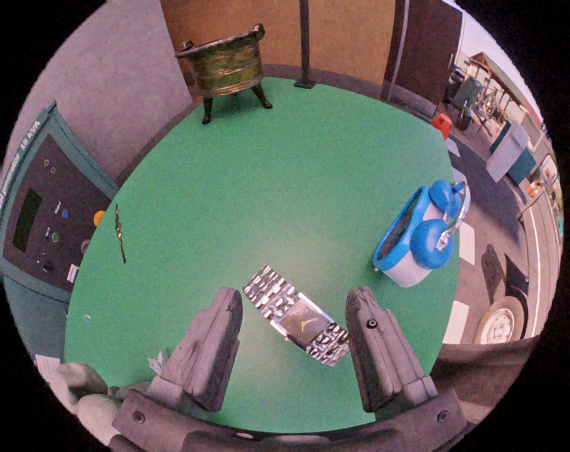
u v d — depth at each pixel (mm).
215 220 288
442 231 111
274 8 951
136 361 181
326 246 259
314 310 89
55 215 235
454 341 646
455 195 125
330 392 166
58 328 201
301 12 240
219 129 398
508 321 302
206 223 287
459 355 245
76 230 334
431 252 113
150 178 349
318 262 250
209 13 1054
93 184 366
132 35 399
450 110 1981
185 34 1412
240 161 340
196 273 252
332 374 179
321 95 452
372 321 67
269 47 1526
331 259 250
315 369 185
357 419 134
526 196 1035
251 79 325
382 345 54
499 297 647
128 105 817
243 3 906
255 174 323
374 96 1593
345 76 1547
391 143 349
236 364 193
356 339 79
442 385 223
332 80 1674
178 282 247
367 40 1004
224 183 319
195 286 244
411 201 208
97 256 272
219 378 59
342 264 246
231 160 344
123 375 160
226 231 279
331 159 329
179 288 242
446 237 107
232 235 275
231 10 1019
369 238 259
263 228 277
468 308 724
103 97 577
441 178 303
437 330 179
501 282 700
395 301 214
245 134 378
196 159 356
